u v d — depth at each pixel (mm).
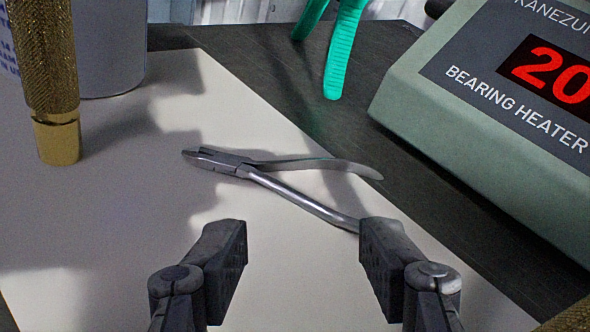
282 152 229
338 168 231
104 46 194
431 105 243
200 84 261
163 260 147
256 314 142
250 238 170
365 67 399
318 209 188
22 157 164
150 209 164
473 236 226
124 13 192
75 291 128
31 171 160
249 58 323
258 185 199
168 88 244
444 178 269
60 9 126
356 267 176
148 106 222
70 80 145
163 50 285
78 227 147
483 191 238
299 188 208
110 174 173
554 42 238
